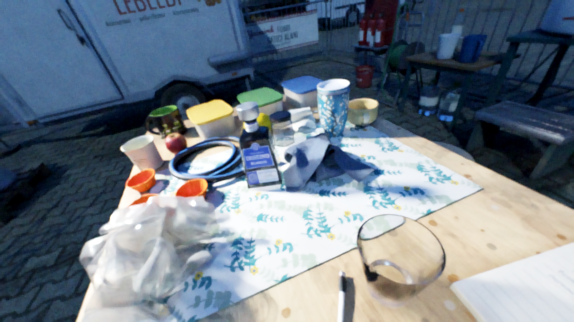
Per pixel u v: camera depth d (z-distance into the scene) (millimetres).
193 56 2585
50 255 1441
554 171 1397
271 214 419
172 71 2588
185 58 2567
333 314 273
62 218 1734
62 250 1464
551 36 1298
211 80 2783
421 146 528
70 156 2681
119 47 2311
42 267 1374
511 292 255
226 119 709
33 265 1395
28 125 2372
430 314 259
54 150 2911
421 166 467
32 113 2315
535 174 1339
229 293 310
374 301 278
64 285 1245
